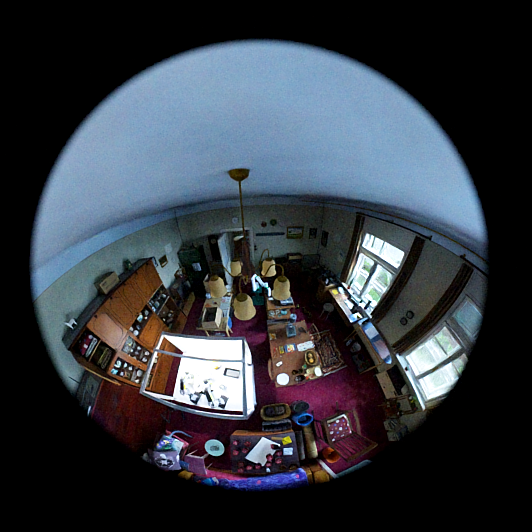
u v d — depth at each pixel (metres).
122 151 0.074
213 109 0.080
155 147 0.126
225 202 3.371
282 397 1.395
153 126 0.066
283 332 2.064
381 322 1.578
